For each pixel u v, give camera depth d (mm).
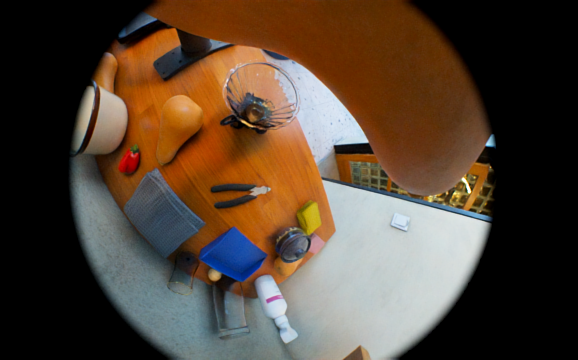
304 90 1232
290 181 249
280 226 255
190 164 146
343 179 1792
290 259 196
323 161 1564
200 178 158
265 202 226
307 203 284
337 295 218
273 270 271
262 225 230
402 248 209
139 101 66
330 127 1559
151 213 103
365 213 460
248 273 209
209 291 153
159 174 113
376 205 452
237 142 182
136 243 69
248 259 220
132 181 82
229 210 190
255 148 200
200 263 162
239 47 135
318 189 301
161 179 115
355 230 419
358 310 135
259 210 222
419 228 204
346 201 610
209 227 173
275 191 234
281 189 241
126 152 63
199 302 103
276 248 204
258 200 218
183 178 141
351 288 216
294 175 252
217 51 116
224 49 122
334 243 425
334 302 199
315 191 296
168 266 111
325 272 324
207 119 148
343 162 1601
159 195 110
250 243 219
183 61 86
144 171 98
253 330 116
